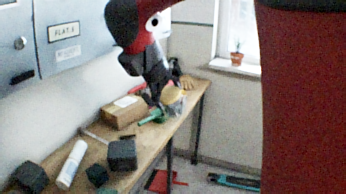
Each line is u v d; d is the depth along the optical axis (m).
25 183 0.433
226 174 1.635
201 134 1.671
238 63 1.273
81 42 0.429
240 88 1.378
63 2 0.342
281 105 0.066
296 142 0.060
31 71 0.298
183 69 1.500
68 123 0.734
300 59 0.052
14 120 0.486
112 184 0.567
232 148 1.603
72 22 0.383
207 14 1.259
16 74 0.283
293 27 0.051
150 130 0.852
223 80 1.408
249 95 1.370
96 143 0.746
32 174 0.472
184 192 1.457
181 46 1.431
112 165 0.605
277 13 0.057
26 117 0.533
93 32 0.458
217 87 1.448
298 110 0.057
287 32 0.054
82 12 0.403
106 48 0.521
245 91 1.371
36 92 0.561
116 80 0.995
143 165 0.658
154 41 0.431
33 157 0.573
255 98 1.359
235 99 1.427
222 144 1.627
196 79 1.449
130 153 0.622
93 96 0.855
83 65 0.756
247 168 1.608
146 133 0.830
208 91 1.490
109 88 0.955
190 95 1.192
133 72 0.443
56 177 0.554
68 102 0.717
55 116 0.662
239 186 1.421
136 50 0.415
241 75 1.338
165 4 0.394
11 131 0.476
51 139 0.655
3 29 0.230
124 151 0.629
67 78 0.689
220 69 1.283
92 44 0.466
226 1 1.277
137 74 0.447
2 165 0.438
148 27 0.390
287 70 0.059
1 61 0.244
